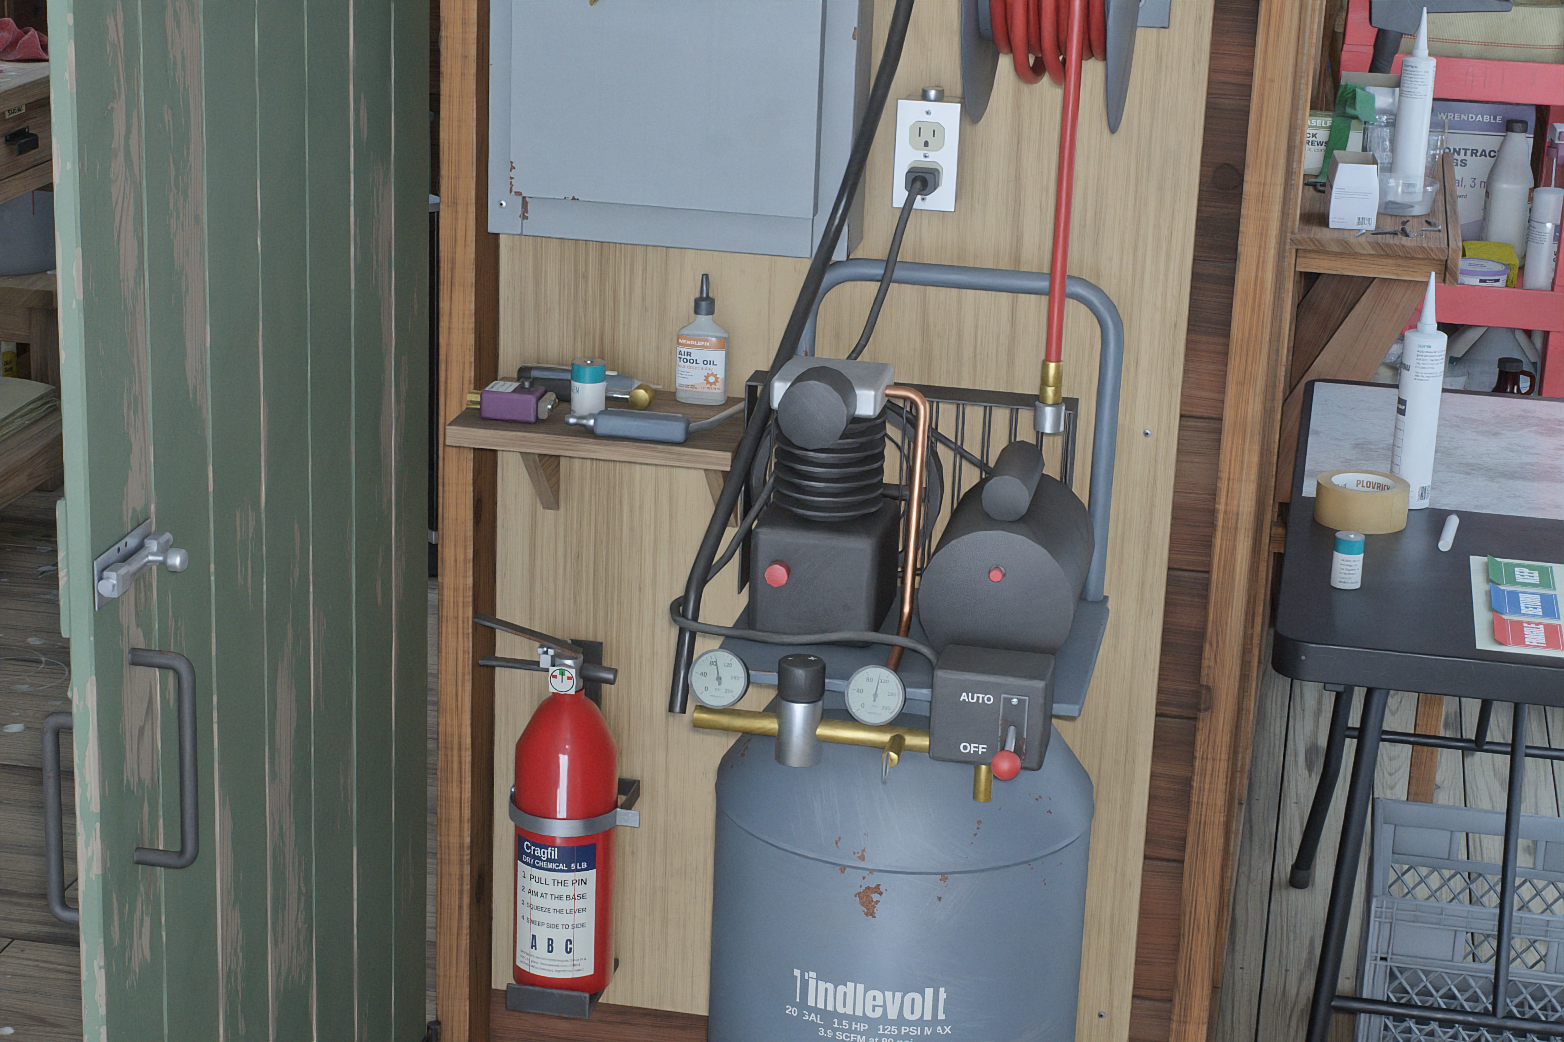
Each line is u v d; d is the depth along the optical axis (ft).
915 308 9.828
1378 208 14.809
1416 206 14.894
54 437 18.355
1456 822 13.052
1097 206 9.613
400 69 9.587
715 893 9.331
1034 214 9.660
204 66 7.874
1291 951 13.746
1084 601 9.598
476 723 10.730
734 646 9.048
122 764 7.749
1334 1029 13.016
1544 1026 11.185
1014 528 8.718
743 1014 9.193
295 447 8.896
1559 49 16.790
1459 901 13.168
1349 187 14.227
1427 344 11.844
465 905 10.865
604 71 9.383
